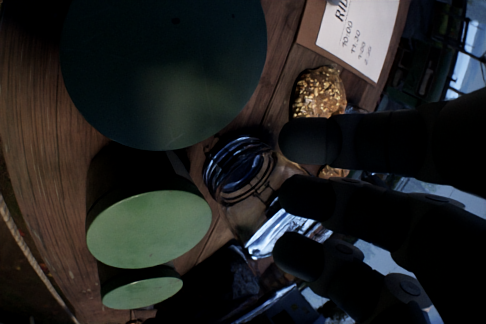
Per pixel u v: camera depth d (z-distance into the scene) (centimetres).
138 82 8.1
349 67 26.8
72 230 17.7
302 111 22.9
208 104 10.4
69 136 13.5
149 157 14.7
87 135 14.3
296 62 21.3
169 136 10.2
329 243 8.7
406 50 147.4
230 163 19.4
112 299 16.1
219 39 8.8
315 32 19.9
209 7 7.8
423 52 126.0
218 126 11.4
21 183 12.5
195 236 16.3
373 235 6.3
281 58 20.1
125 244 12.7
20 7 7.2
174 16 7.3
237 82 10.5
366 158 6.6
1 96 9.0
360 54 26.6
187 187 13.5
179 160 17.8
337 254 7.6
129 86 7.9
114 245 12.2
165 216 13.1
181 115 9.9
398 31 32.2
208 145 21.3
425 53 124.2
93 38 6.2
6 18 7.0
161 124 9.6
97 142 15.1
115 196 11.0
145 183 11.9
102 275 17.1
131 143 9.3
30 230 14.7
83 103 7.2
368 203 7.0
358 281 6.0
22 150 11.6
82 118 13.5
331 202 8.6
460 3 197.4
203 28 8.2
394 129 5.4
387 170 6.0
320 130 8.2
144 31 7.1
